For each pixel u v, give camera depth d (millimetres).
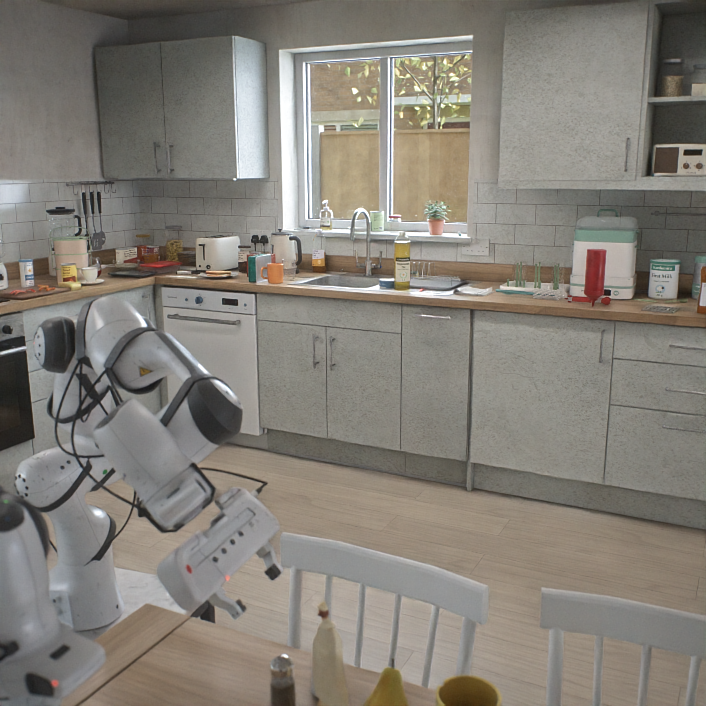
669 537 3311
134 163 4595
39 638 790
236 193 4706
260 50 4378
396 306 3733
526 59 3517
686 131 3567
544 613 1302
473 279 4149
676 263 3517
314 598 2856
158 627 1340
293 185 4670
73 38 4451
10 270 4209
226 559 1071
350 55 4398
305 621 2713
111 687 1187
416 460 3927
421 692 1174
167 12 4560
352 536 3330
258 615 2750
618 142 3419
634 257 3577
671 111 3578
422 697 1163
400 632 2648
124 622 1355
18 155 4204
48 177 4393
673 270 3523
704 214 3562
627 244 3477
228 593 2892
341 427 4005
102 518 1685
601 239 3515
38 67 4261
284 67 4461
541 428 3538
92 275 4029
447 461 3853
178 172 4471
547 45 3466
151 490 1065
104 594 1702
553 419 3505
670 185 3362
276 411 4164
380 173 4461
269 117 4508
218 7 4419
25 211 4275
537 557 3147
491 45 3884
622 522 3451
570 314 3358
